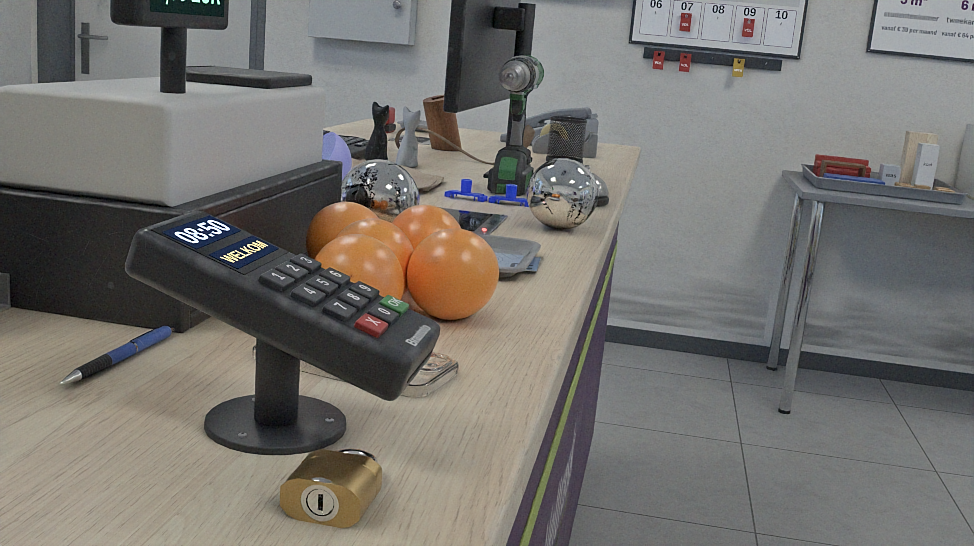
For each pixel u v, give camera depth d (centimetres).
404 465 57.6
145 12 74.1
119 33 428.2
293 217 98.2
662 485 268.8
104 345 73.4
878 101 356.7
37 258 78.6
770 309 381.5
